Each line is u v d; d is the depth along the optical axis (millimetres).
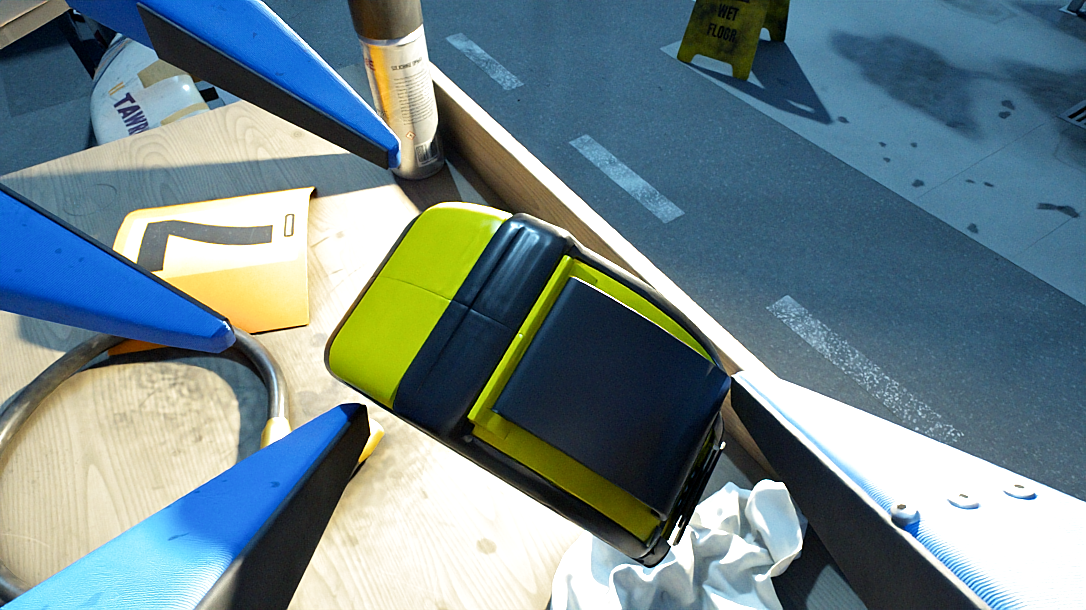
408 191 713
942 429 1400
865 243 1780
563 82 2379
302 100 155
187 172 747
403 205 698
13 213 125
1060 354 1521
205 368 562
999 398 1448
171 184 733
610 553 427
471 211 110
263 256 594
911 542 63
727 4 2263
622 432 93
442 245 108
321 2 2872
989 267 1707
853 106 2212
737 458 491
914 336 1567
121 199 718
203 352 573
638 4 2770
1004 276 1685
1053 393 1453
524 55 2517
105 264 124
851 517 75
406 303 105
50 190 731
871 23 2585
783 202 1903
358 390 108
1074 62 2340
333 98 157
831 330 1585
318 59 162
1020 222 1812
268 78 156
